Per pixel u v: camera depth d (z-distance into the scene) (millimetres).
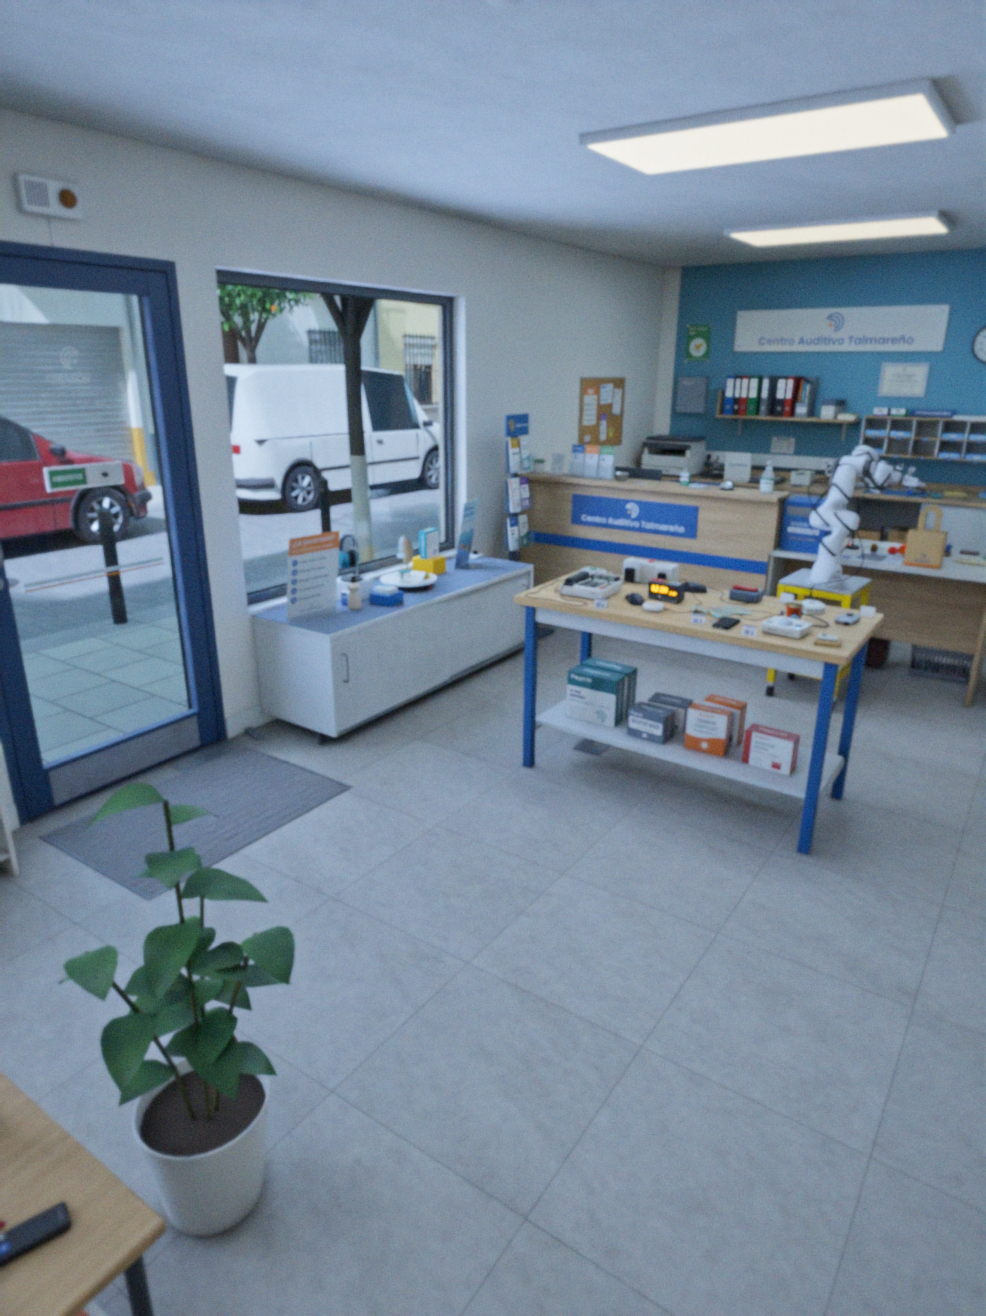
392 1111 2104
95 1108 2105
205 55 2351
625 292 6729
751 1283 1715
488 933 2767
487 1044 2314
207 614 3951
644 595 3661
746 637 3100
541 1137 2036
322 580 4175
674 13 2047
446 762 3960
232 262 3698
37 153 2963
